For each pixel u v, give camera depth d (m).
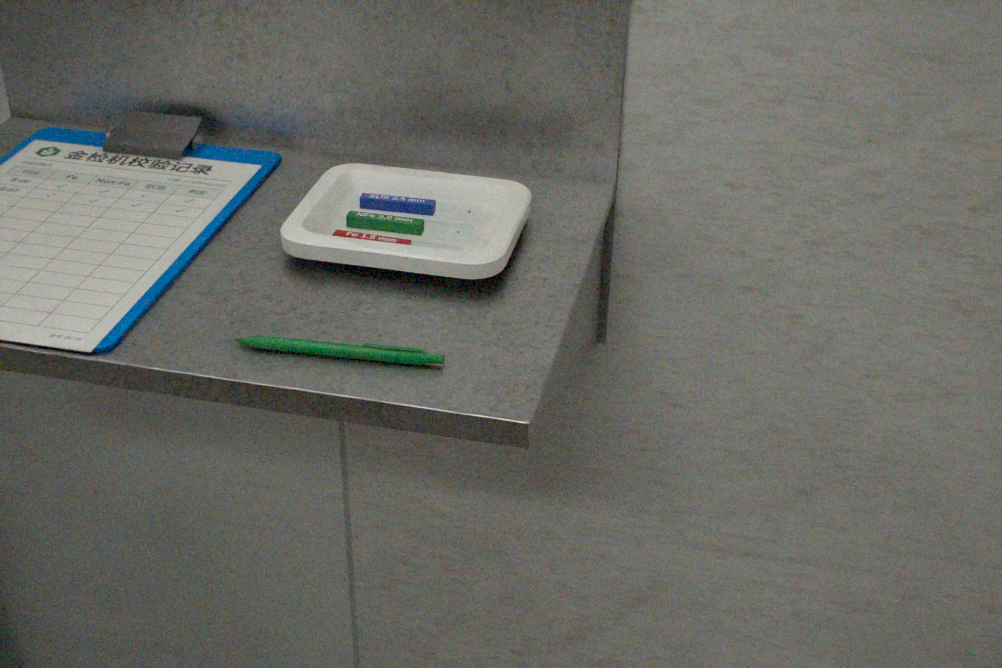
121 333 0.854
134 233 0.973
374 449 1.287
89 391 1.330
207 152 1.100
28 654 1.579
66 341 0.844
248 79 1.097
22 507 1.444
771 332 1.119
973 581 1.210
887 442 1.151
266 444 1.315
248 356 0.840
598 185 1.069
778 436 1.173
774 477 1.198
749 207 1.062
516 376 0.826
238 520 1.380
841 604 1.259
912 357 1.101
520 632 1.375
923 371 1.106
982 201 1.016
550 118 1.055
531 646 1.383
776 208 1.057
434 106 1.073
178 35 1.090
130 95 1.131
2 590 1.527
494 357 0.845
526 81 1.043
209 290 0.911
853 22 0.966
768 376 1.143
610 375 1.179
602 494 1.253
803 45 0.983
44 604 1.523
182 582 1.451
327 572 1.392
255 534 1.386
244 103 1.110
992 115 0.979
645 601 1.313
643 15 0.998
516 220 0.957
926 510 1.180
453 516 1.310
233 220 1.003
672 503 1.240
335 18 1.051
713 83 1.014
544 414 1.218
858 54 0.977
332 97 1.089
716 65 1.006
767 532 1.233
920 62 0.970
